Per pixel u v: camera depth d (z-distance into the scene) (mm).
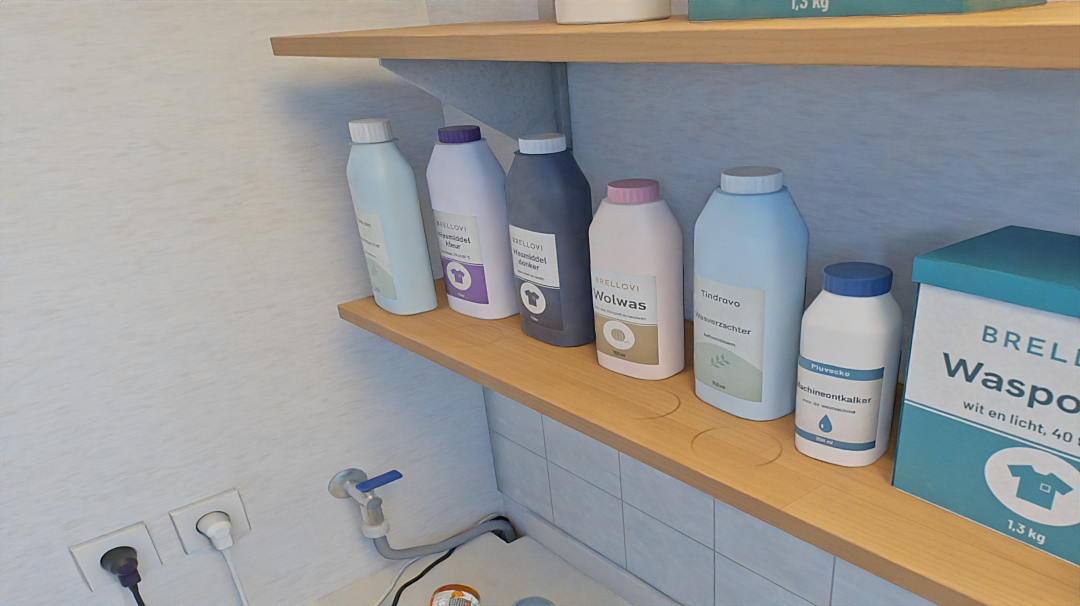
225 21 901
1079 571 477
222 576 1136
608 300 728
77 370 934
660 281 695
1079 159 556
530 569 1276
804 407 591
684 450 628
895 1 441
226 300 1007
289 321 1064
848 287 538
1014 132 580
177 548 1082
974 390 489
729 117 755
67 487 972
